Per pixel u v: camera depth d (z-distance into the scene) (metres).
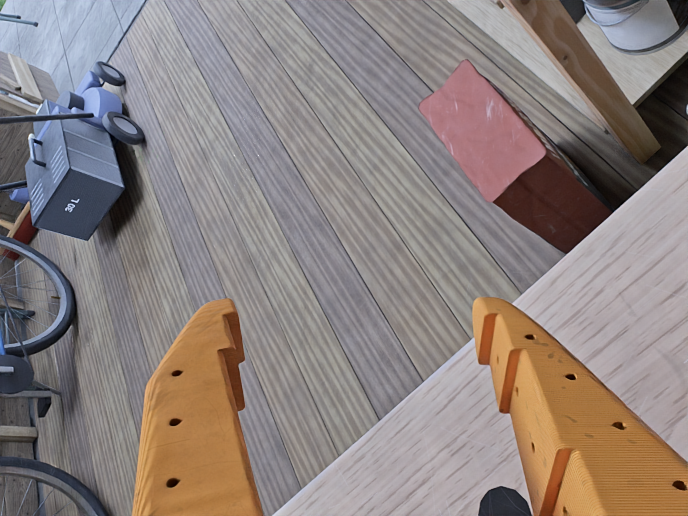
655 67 0.986
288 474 1.435
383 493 0.220
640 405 0.170
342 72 1.673
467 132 0.888
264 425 1.531
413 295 1.322
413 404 0.221
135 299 2.124
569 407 0.078
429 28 1.493
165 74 2.412
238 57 2.067
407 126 1.459
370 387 1.338
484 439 0.199
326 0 1.809
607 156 1.106
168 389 0.083
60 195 2.051
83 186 2.064
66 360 2.368
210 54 2.204
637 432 0.074
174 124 2.255
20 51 3.965
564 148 1.168
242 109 1.967
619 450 0.071
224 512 0.065
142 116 2.456
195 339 0.093
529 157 0.811
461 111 0.906
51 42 3.553
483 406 0.202
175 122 2.253
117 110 2.481
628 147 1.001
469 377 0.208
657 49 0.987
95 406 2.127
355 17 1.697
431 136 1.401
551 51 0.765
